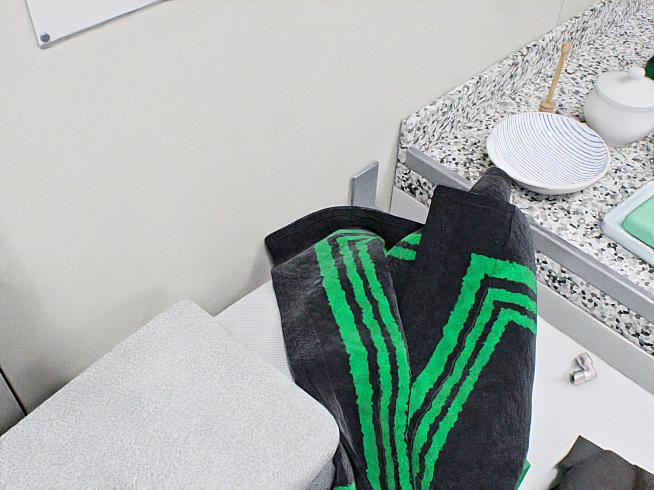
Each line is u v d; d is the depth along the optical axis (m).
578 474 0.554
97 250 0.557
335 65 0.647
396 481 0.544
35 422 0.470
